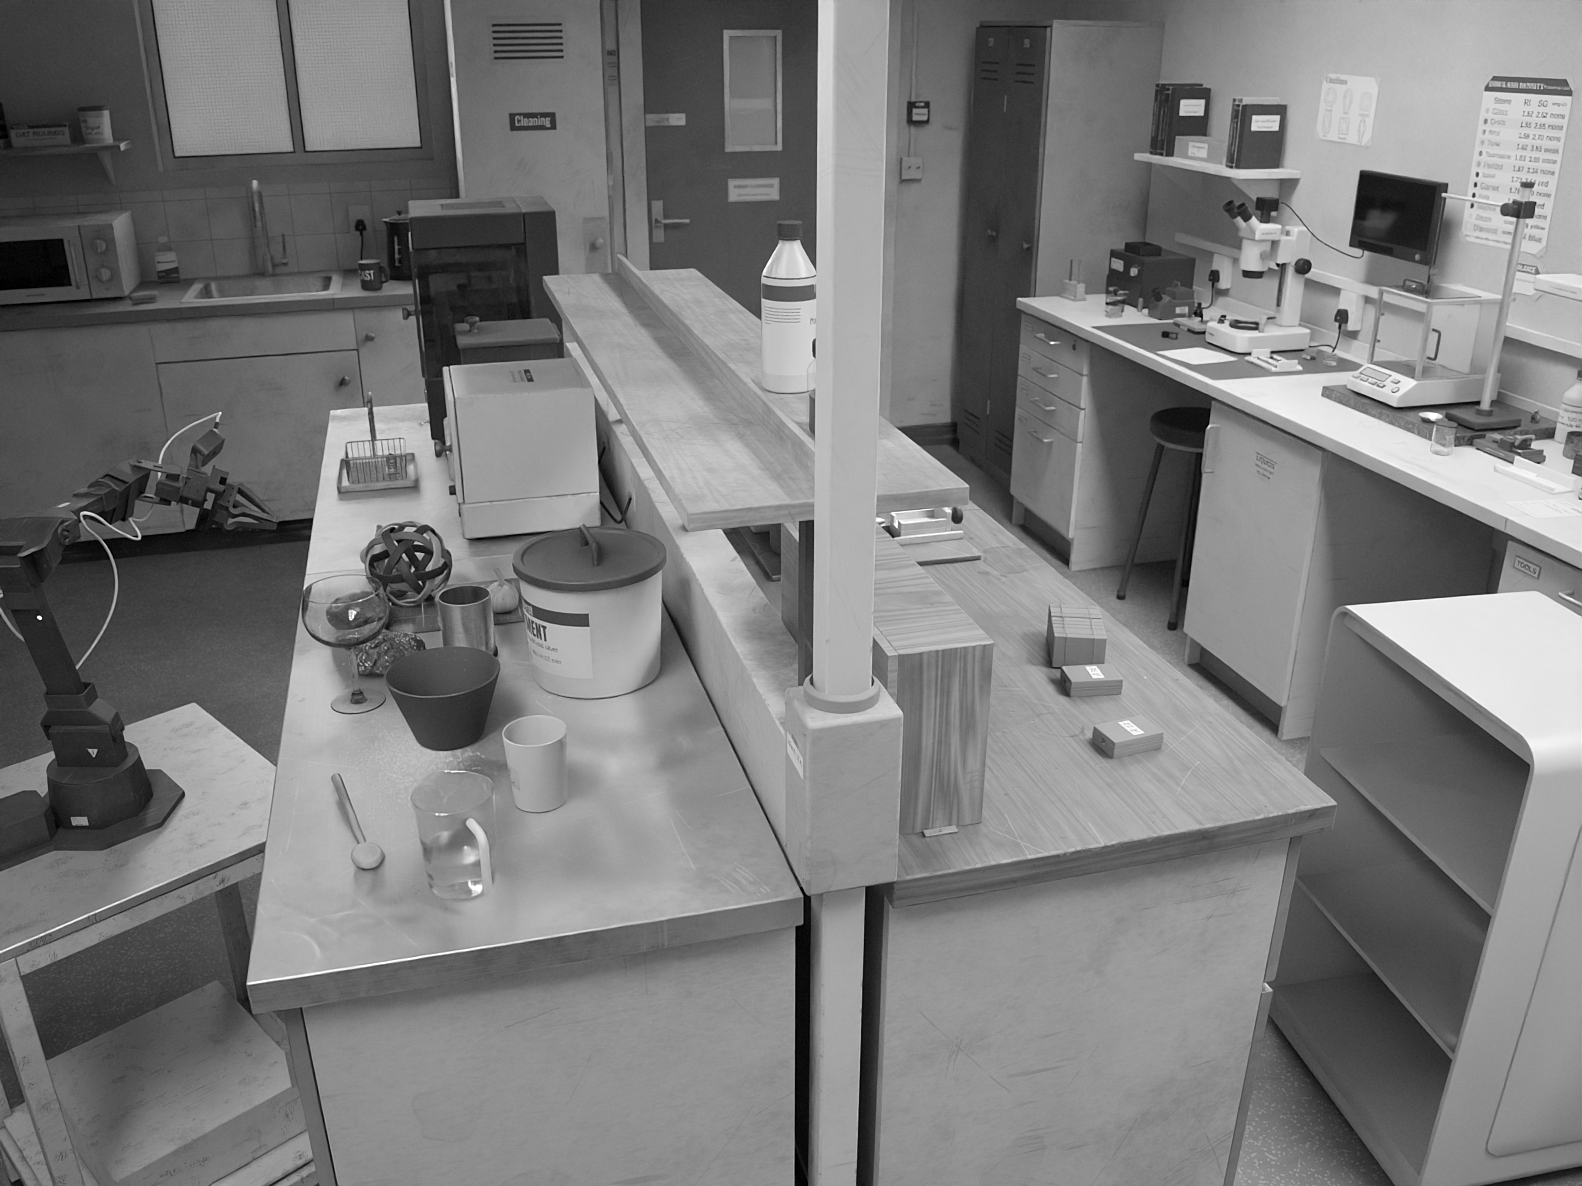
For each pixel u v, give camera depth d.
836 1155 1.617
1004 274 5.229
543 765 1.552
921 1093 1.621
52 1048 2.457
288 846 1.513
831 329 1.214
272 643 4.114
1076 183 4.898
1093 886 1.566
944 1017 1.582
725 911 1.411
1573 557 2.497
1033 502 4.851
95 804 1.802
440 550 2.103
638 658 1.851
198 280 4.887
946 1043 1.600
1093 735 1.732
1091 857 1.520
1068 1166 1.748
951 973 1.558
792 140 5.537
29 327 4.331
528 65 4.476
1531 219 3.262
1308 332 3.991
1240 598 3.634
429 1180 1.471
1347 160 3.905
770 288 1.680
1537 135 3.211
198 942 2.759
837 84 1.130
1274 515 3.443
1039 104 4.780
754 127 5.494
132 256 4.720
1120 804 1.596
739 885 1.448
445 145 5.023
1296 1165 2.207
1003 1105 1.668
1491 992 1.926
